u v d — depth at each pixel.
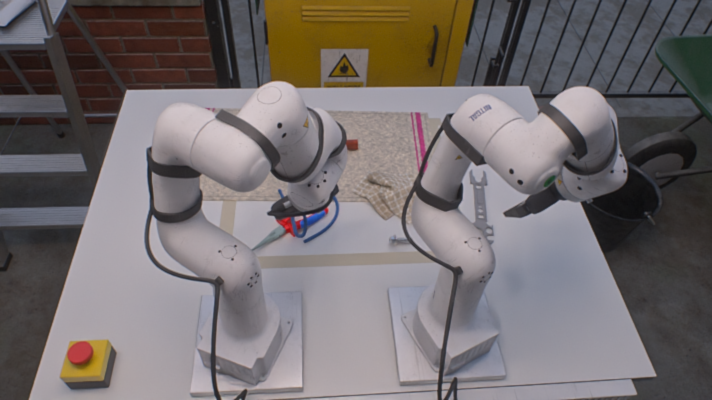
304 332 1.049
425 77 1.807
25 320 1.804
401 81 1.813
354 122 1.447
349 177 1.316
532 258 1.189
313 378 0.991
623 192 2.113
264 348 0.928
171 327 1.042
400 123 1.453
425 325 0.970
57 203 2.134
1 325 1.788
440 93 1.552
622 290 1.994
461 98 1.541
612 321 1.096
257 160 0.683
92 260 1.132
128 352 1.005
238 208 1.242
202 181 1.285
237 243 0.822
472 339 0.957
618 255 2.098
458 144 0.782
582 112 0.687
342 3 1.583
